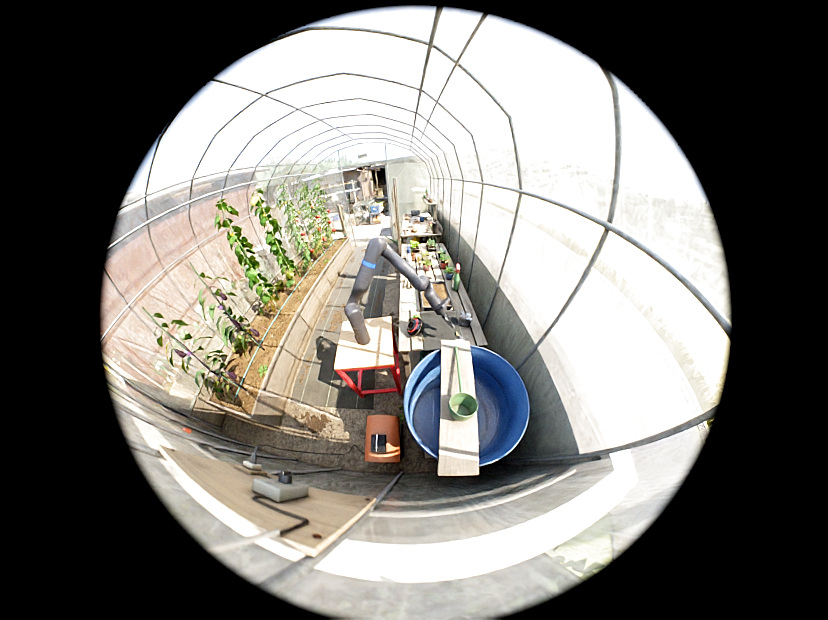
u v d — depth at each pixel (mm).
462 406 625
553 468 492
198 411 811
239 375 1218
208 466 156
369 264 830
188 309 1423
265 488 182
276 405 1256
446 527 280
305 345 1938
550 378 651
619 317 2076
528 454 710
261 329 1674
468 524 278
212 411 990
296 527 108
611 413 341
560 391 575
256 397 1084
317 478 818
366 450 960
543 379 702
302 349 1863
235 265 2467
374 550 176
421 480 990
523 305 882
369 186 5525
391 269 3158
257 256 2683
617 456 231
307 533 105
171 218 811
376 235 4681
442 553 171
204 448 424
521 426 573
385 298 2542
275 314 1862
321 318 2274
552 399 619
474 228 1643
